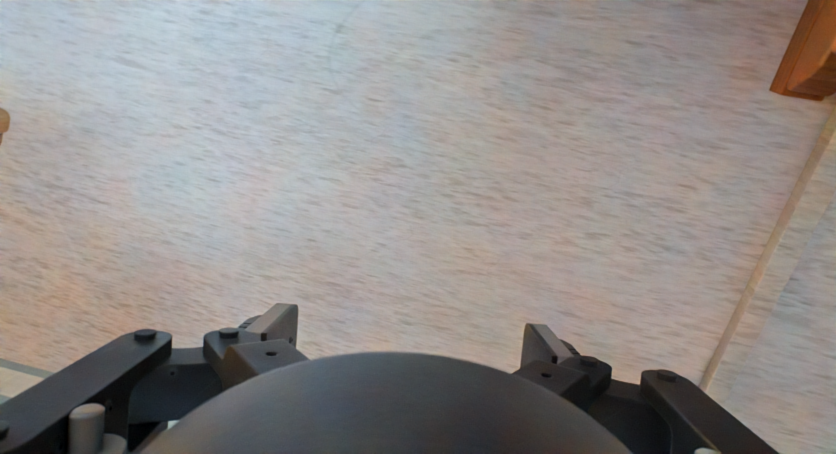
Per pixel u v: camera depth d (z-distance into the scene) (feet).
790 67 0.926
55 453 0.270
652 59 1.014
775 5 0.939
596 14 1.004
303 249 1.363
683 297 1.194
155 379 0.395
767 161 1.043
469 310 1.329
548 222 1.191
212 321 1.532
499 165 1.163
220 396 0.172
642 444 0.410
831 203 1.050
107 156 1.378
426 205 1.239
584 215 1.167
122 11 1.208
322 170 1.260
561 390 0.331
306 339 1.483
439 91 1.126
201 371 0.407
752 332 1.144
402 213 1.261
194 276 1.479
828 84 0.873
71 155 1.402
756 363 1.220
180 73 1.239
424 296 1.341
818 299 1.131
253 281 1.440
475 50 1.077
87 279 1.572
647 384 0.409
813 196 1.008
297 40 1.148
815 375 1.202
